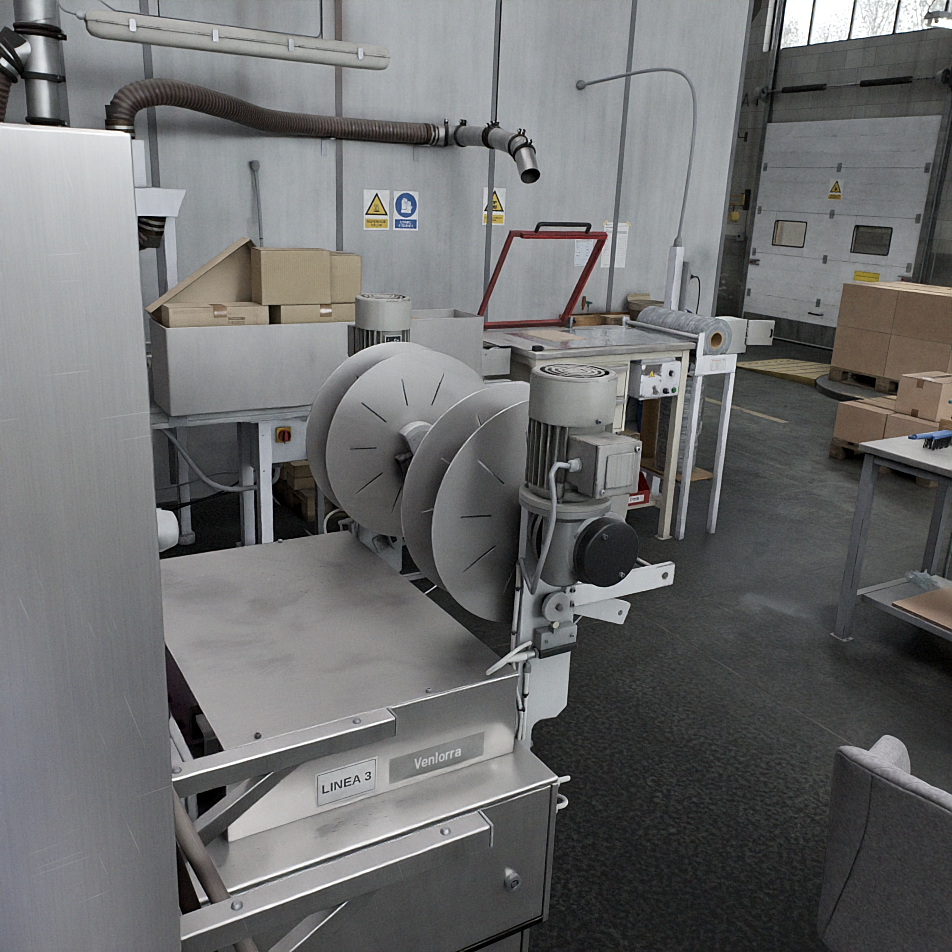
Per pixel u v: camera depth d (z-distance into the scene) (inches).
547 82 227.71
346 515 204.10
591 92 234.72
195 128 190.18
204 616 65.59
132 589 28.87
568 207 240.62
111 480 27.63
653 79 243.06
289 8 193.09
